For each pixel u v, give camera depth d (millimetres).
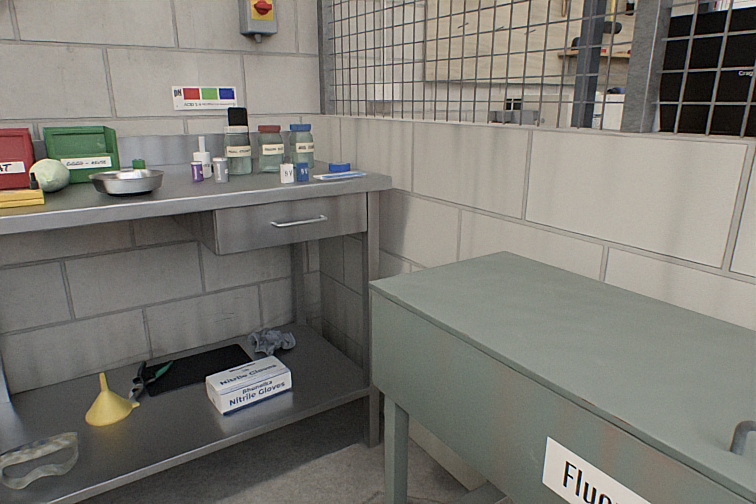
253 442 1627
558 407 611
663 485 513
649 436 512
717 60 947
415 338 844
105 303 1607
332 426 1705
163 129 1575
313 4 1738
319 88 1826
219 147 1653
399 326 879
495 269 1002
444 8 2008
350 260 1783
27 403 1447
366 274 1429
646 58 849
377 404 1564
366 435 1598
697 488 484
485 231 1200
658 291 873
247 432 1326
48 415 1392
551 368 637
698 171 788
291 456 1563
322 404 1442
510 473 702
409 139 1386
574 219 989
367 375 1525
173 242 1676
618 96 1774
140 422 1361
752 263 747
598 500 583
